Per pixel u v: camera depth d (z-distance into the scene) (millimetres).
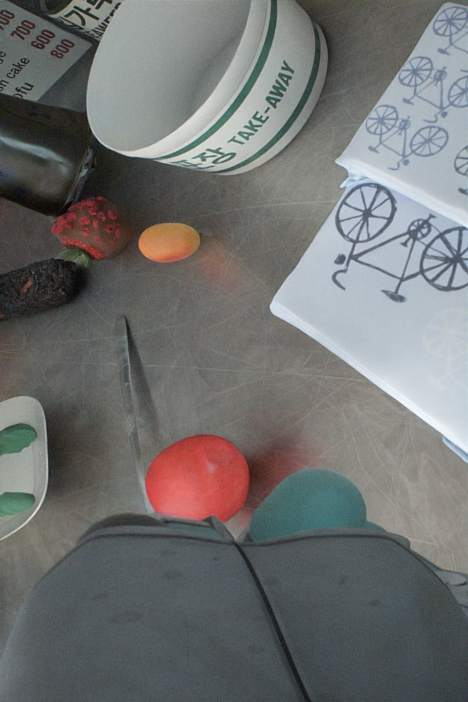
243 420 502
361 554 138
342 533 144
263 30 473
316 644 122
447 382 397
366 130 459
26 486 627
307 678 116
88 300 642
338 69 516
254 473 486
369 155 453
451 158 423
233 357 520
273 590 131
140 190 629
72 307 655
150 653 117
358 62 506
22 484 631
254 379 503
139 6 565
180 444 461
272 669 116
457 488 397
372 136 455
